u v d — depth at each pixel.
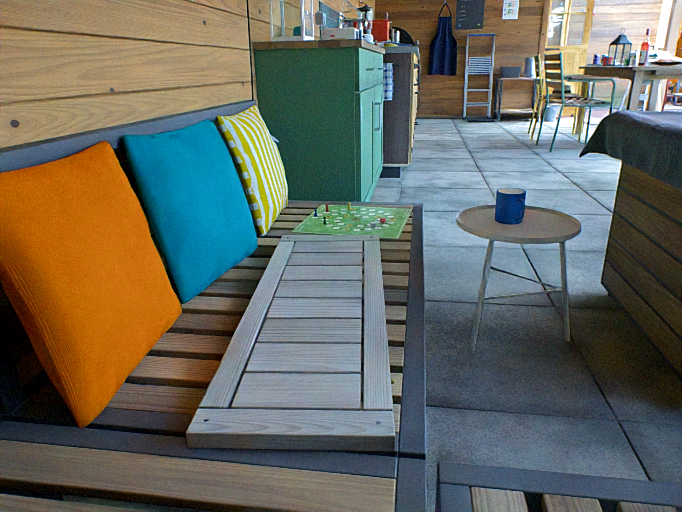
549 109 7.137
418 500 0.631
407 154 3.702
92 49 1.100
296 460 0.700
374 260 1.338
